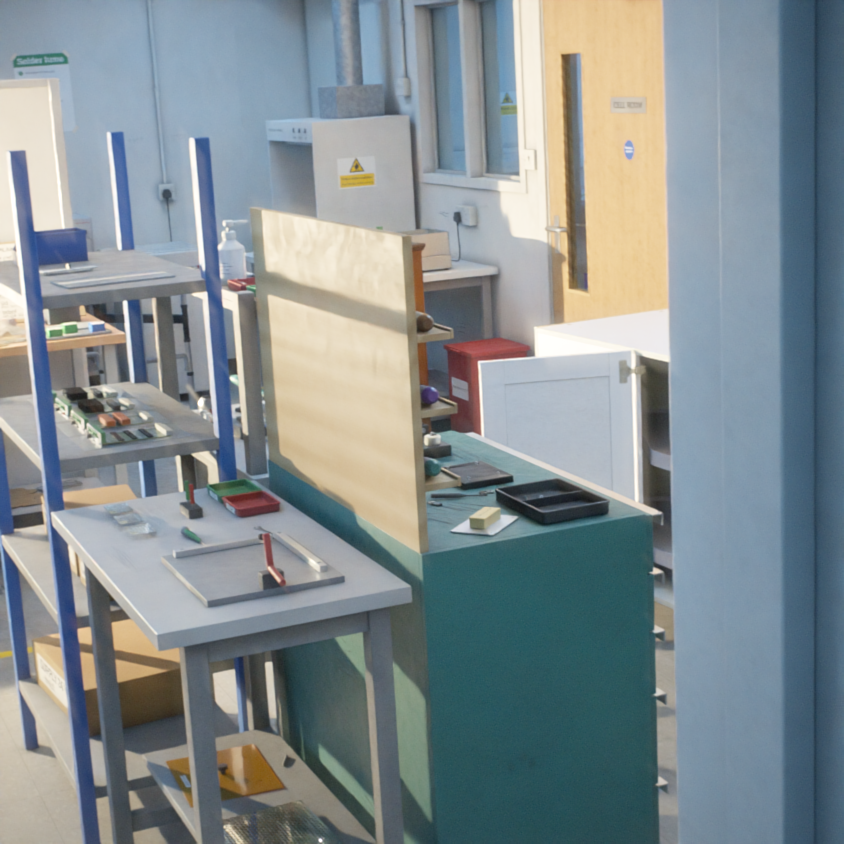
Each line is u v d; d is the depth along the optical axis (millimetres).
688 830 553
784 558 459
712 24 475
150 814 3525
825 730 472
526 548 2856
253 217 3378
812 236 443
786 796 476
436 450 3444
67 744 3806
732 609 487
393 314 2739
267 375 3441
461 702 2860
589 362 4698
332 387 3073
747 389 463
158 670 3916
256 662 3556
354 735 3242
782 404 449
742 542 476
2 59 8611
